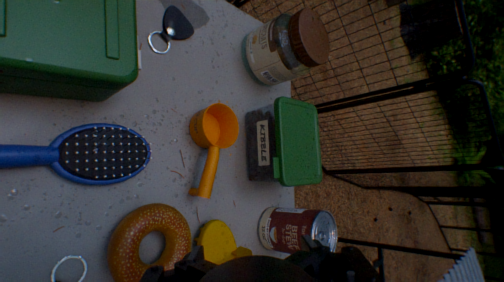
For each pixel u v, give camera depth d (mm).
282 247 453
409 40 4151
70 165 284
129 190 341
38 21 220
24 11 215
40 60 218
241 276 106
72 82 251
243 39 524
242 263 119
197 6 455
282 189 550
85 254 300
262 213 497
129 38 272
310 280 118
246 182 483
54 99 298
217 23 482
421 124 4251
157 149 374
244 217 469
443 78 1091
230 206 451
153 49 386
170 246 345
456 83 1083
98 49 250
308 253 179
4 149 246
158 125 379
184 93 416
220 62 475
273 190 530
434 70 5382
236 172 469
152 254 351
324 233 435
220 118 443
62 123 300
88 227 305
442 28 3907
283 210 479
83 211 304
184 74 420
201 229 397
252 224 480
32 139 280
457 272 972
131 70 269
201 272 168
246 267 114
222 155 452
